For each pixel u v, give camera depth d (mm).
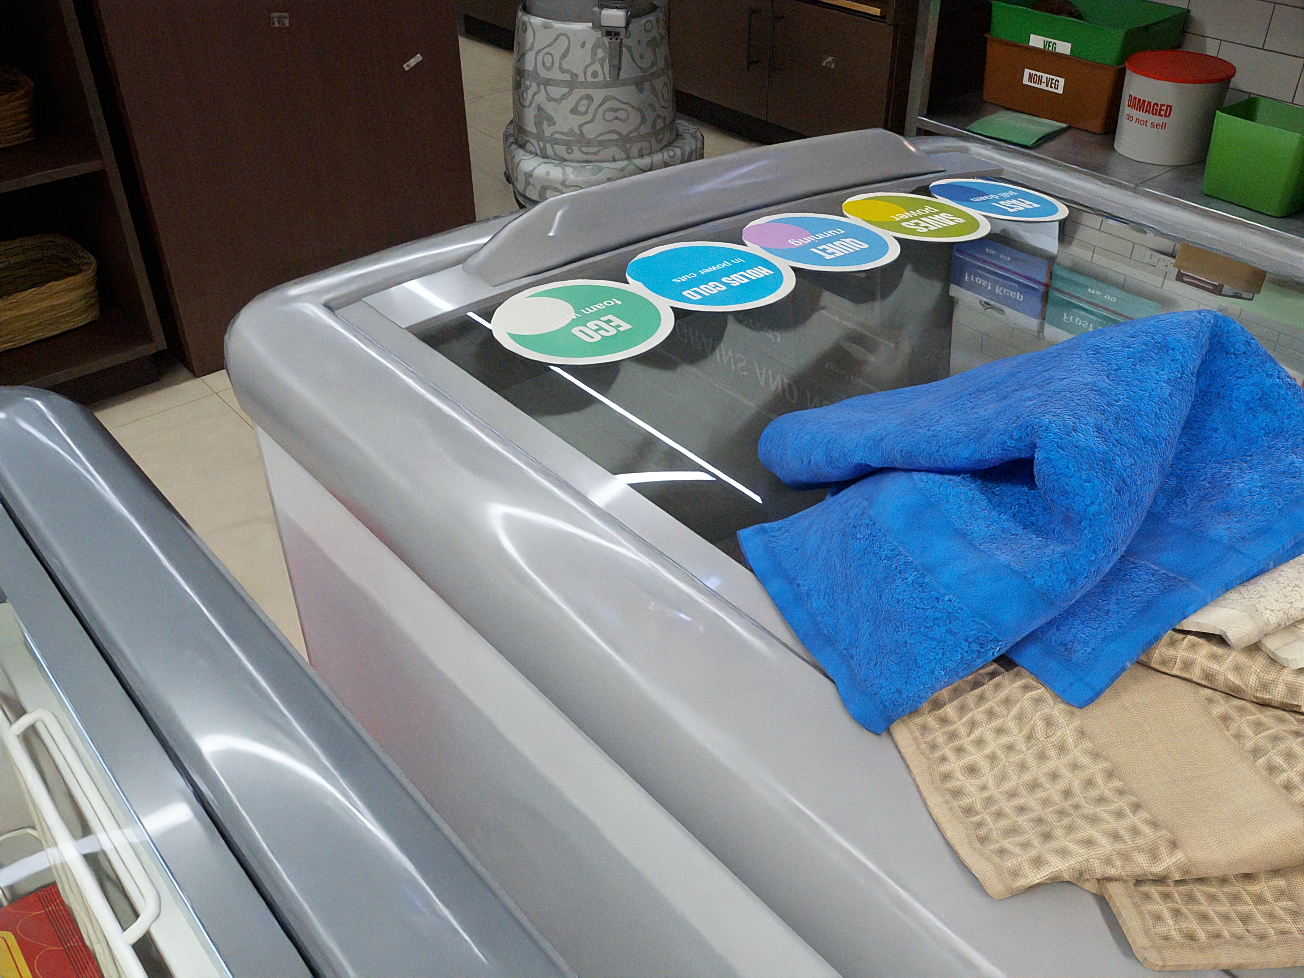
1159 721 355
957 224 777
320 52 2178
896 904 346
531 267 675
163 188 2103
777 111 3201
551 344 610
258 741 385
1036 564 367
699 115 3538
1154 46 2728
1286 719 345
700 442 884
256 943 346
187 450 2102
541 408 762
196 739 385
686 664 417
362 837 355
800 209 787
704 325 829
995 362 496
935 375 1062
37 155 2039
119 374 2243
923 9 2747
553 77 2448
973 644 369
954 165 904
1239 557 359
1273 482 375
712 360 851
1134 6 2844
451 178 2478
